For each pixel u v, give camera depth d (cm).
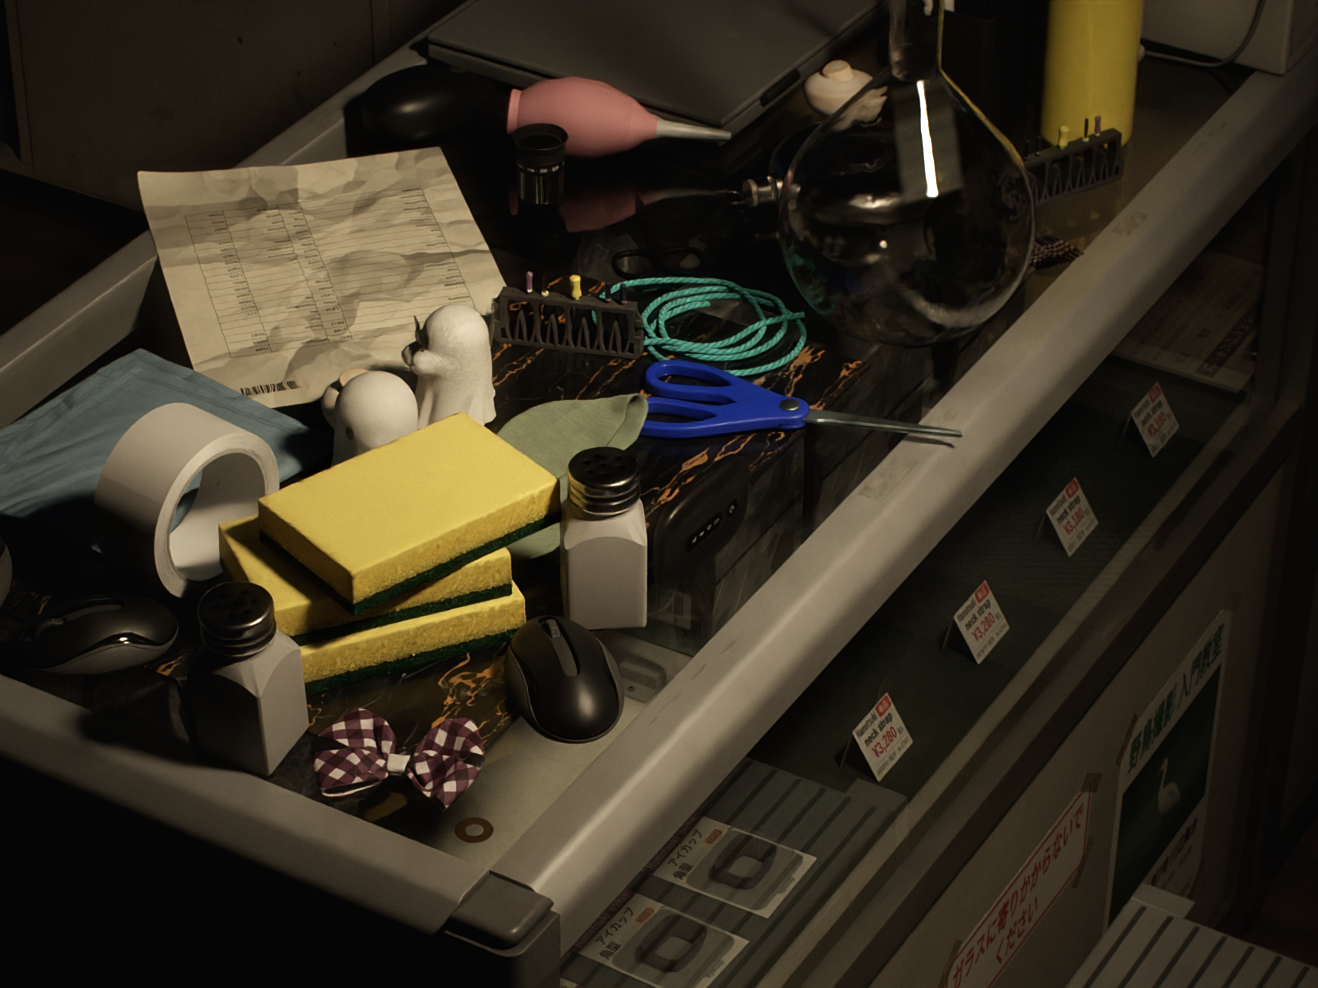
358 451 201.8
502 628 191.8
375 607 188.3
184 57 386.7
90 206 413.1
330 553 185.2
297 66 378.1
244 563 189.4
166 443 191.4
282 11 375.0
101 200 411.5
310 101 379.8
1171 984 230.6
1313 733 308.3
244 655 179.7
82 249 408.8
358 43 371.5
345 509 188.4
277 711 182.5
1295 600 285.1
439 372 206.6
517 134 231.2
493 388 211.8
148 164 398.8
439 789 180.5
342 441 202.4
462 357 206.2
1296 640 288.4
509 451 192.6
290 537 187.8
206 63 385.3
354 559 184.6
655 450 207.4
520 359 215.8
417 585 187.3
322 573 186.4
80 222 413.9
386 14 367.2
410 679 190.0
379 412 200.5
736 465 196.5
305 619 187.0
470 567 189.1
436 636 190.2
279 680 181.7
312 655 187.7
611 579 191.0
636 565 190.6
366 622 188.6
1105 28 229.0
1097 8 228.1
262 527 190.1
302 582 187.9
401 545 185.6
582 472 188.7
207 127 390.5
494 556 189.5
